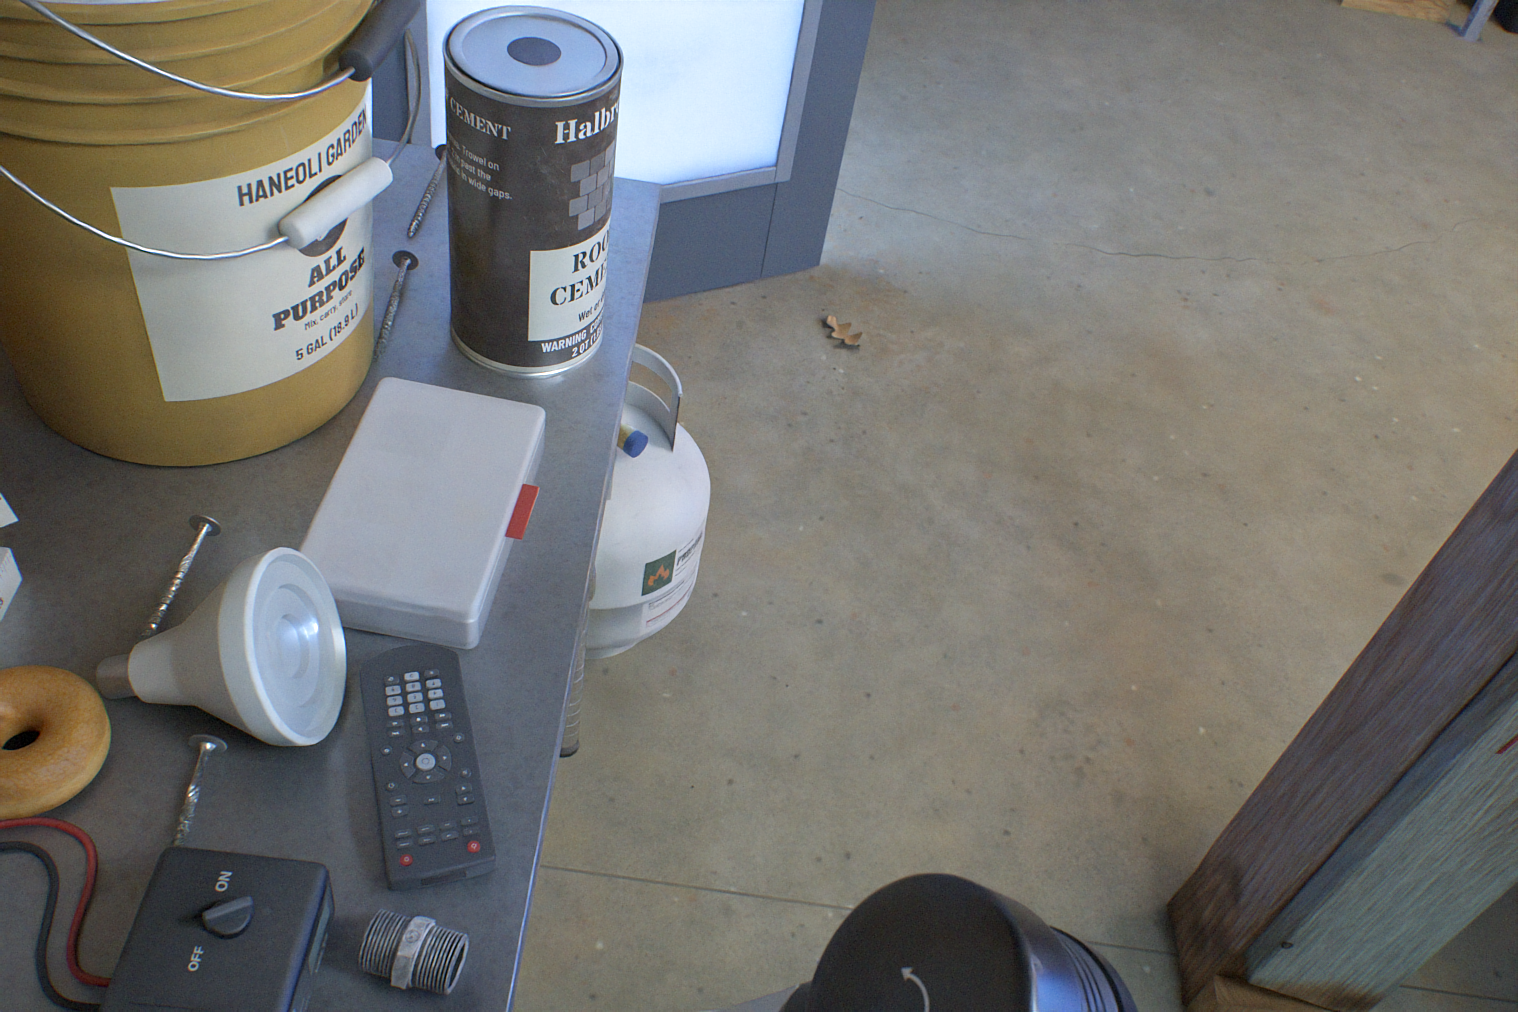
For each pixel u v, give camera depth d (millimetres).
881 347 2626
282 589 840
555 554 990
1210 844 1990
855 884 1859
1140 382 2677
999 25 3575
